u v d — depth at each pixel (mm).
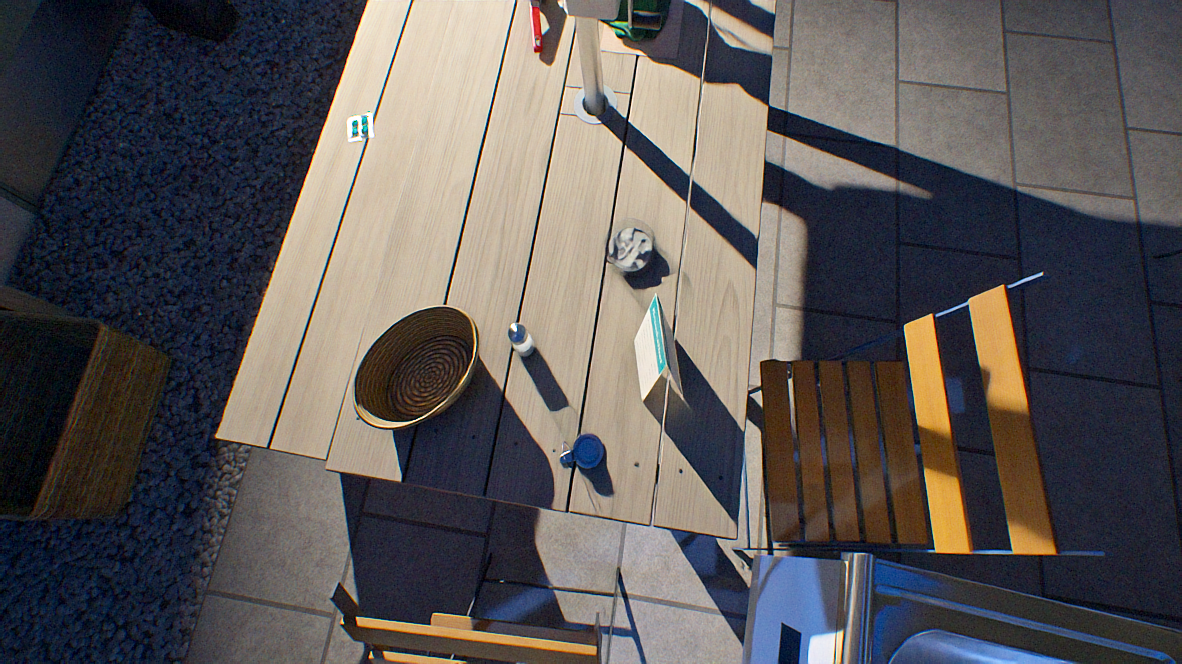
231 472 1759
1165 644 800
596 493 980
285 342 1395
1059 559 1621
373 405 993
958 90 2083
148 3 2157
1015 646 811
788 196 1978
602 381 1036
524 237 1124
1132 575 1603
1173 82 2067
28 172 1998
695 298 1077
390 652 973
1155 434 1712
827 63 2133
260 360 1384
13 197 1961
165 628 1636
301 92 2164
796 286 1881
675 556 1652
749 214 1125
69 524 1727
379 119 1576
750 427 1752
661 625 1601
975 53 2127
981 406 1751
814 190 1981
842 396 1308
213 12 2152
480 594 1637
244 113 2144
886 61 2128
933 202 1955
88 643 1630
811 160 2016
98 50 2183
